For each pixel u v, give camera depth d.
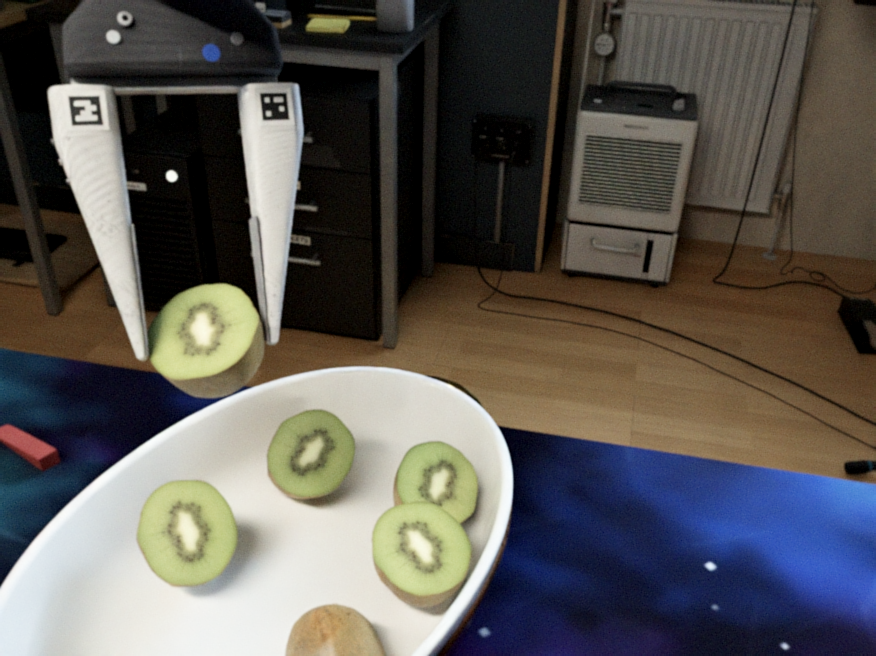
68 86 0.375
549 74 2.193
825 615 0.521
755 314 2.326
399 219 2.185
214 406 0.553
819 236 2.613
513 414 1.931
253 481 0.572
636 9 2.319
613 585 0.536
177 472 0.537
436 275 2.468
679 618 0.516
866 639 0.507
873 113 2.402
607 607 0.522
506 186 2.376
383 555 0.470
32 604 0.441
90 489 0.487
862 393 2.031
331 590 0.498
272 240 0.411
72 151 0.377
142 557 0.512
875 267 2.573
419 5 1.999
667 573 0.546
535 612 0.517
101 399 0.683
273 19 1.779
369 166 1.882
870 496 0.610
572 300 2.366
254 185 0.410
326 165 1.904
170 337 0.405
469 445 0.564
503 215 2.423
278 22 1.779
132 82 0.393
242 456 0.573
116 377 0.709
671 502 0.600
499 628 0.507
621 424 1.910
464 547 0.476
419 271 2.486
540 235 2.423
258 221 0.411
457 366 2.085
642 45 2.357
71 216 2.737
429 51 2.122
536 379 2.047
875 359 2.155
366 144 1.856
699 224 2.681
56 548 0.461
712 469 0.630
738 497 0.606
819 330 2.264
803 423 1.929
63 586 0.465
